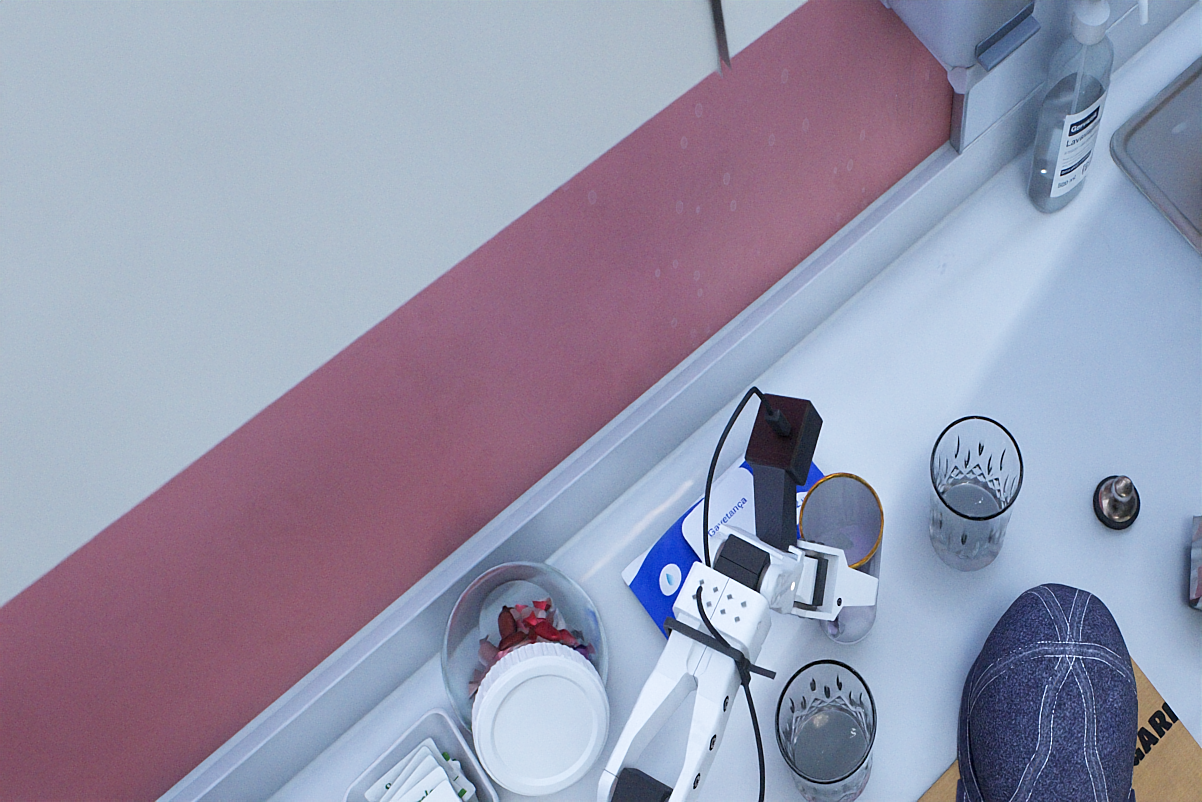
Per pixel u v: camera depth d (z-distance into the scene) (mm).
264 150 164
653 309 726
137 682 602
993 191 927
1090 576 802
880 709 767
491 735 629
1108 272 897
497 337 633
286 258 178
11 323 153
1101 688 644
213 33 148
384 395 598
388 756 700
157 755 654
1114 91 965
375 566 688
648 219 663
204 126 155
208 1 144
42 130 140
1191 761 748
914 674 776
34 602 519
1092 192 926
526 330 648
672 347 771
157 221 159
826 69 694
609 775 489
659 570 775
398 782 680
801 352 871
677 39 210
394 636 726
